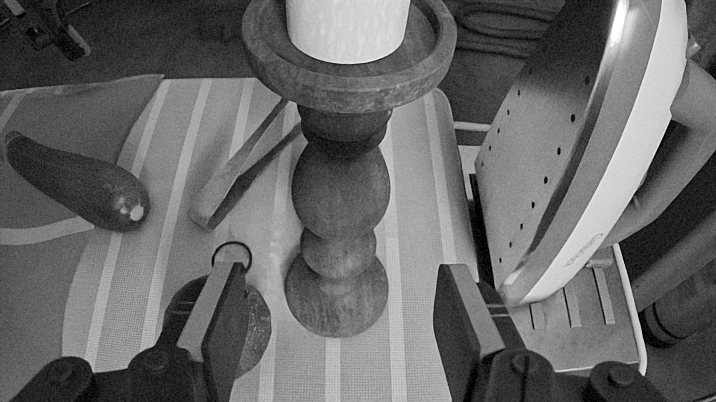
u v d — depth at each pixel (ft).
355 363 1.011
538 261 0.940
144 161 1.276
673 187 0.934
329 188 0.651
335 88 0.413
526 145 0.886
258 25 0.462
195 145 1.318
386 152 1.346
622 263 1.251
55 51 5.829
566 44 0.704
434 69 0.437
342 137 0.552
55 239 1.113
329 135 0.553
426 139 1.384
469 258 1.178
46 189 1.086
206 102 1.416
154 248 1.129
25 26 0.909
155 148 1.305
